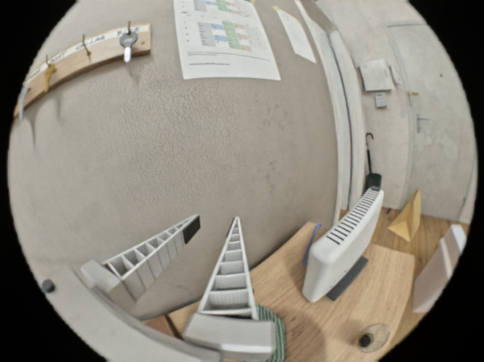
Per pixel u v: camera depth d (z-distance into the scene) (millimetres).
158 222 160
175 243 81
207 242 206
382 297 80
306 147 337
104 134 110
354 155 1133
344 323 80
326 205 478
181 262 181
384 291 87
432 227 375
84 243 89
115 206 125
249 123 228
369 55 702
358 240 125
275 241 309
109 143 116
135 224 141
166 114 154
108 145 115
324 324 96
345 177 1248
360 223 124
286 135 285
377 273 130
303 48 314
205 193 197
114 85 105
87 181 100
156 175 156
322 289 120
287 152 292
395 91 656
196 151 184
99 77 88
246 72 211
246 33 198
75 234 81
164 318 124
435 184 445
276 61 251
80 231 88
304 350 63
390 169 954
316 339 75
